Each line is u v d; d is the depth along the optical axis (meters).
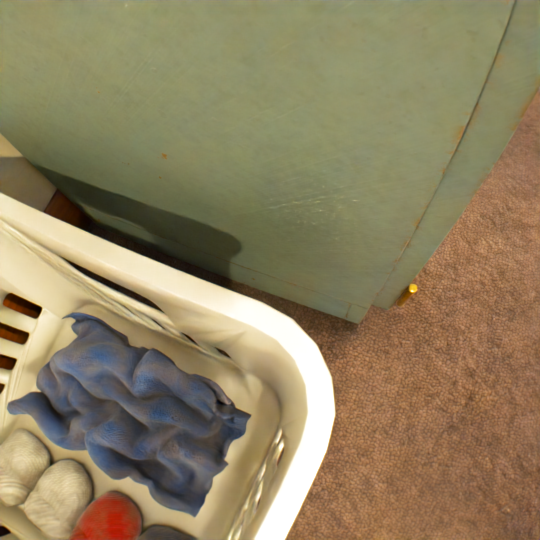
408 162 0.151
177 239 0.421
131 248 0.536
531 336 0.363
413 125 0.132
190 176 0.259
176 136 0.218
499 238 0.427
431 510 0.307
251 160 0.206
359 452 0.359
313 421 0.164
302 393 0.185
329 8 0.106
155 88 0.184
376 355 0.405
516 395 0.339
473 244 0.433
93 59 0.183
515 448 0.312
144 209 0.374
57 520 0.330
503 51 0.092
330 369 0.410
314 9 0.109
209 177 0.247
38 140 0.331
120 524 0.326
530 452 0.304
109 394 0.377
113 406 0.401
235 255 0.380
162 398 0.378
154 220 0.393
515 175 0.457
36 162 0.401
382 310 0.426
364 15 0.103
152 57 0.163
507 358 0.361
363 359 0.406
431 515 0.304
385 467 0.344
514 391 0.342
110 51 0.171
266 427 0.391
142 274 0.218
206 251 0.414
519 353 0.359
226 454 0.364
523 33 0.084
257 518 0.169
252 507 0.232
